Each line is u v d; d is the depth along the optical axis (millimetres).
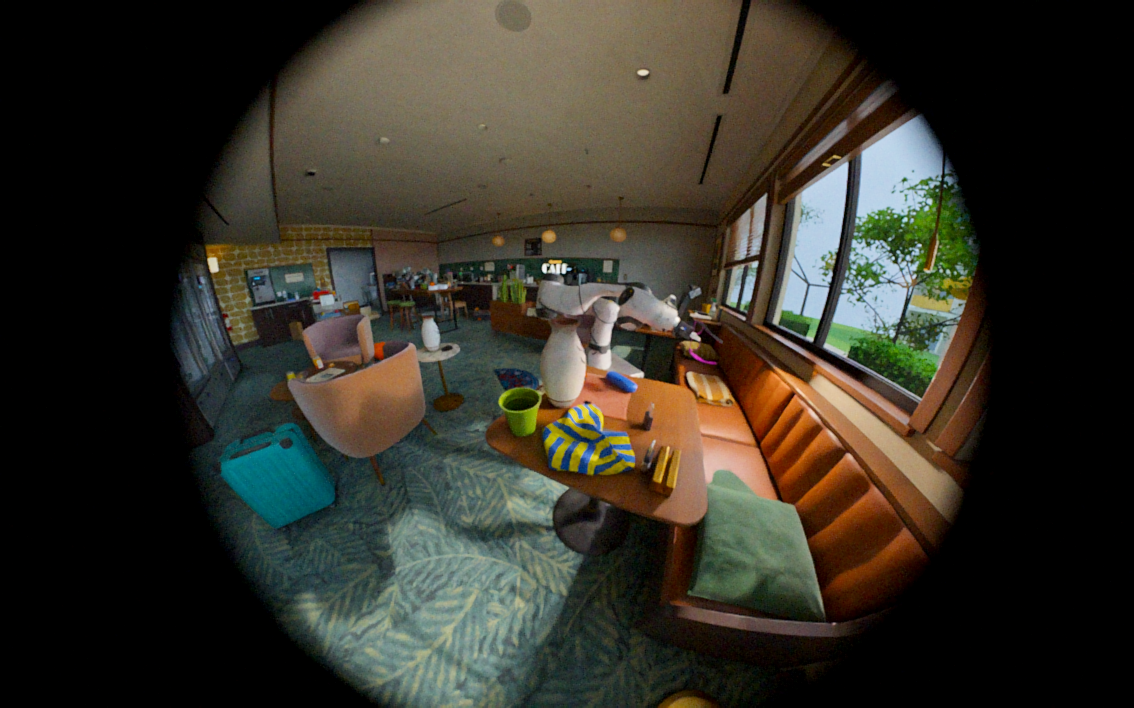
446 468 1111
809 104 574
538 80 985
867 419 403
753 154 1434
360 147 1297
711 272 3420
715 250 3249
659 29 554
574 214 4251
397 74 693
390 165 1796
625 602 558
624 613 520
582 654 391
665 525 714
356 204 2649
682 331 626
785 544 339
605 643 424
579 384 642
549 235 4104
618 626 477
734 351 1525
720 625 241
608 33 618
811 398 621
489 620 464
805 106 610
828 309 763
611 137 1689
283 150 841
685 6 401
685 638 327
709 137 1414
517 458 475
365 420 778
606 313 983
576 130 1607
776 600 244
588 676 327
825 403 580
